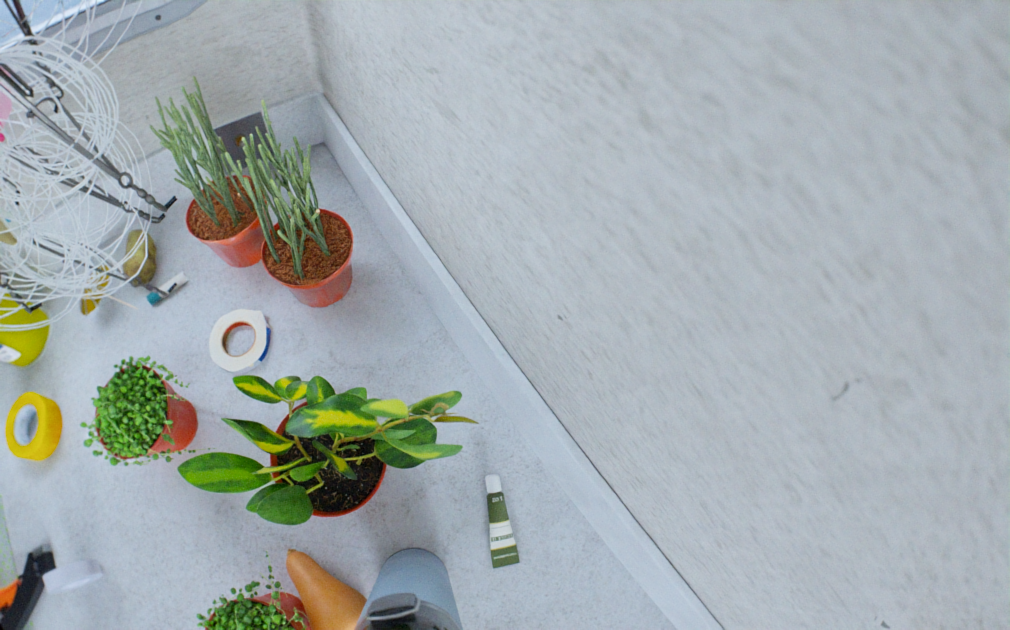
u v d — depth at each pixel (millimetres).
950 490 87
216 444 359
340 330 467
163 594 259
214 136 341
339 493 308
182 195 480
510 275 313
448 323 478
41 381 300
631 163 164
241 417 383
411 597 186
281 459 306
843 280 108
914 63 60
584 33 144
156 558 275
